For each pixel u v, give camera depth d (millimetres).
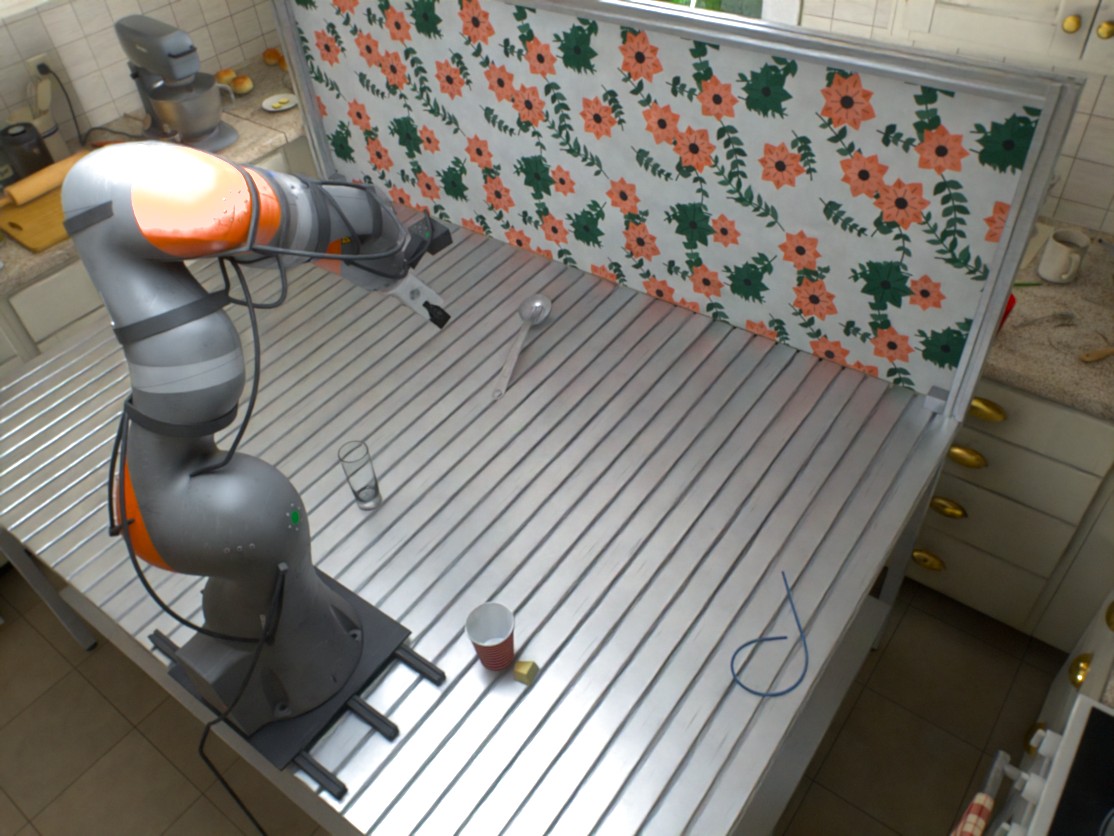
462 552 1601
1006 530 2073
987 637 2370
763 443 1744
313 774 1294
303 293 2228
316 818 1912
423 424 1850
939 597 2470
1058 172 2116
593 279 2187
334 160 2581
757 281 1897
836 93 1539
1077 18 1602
